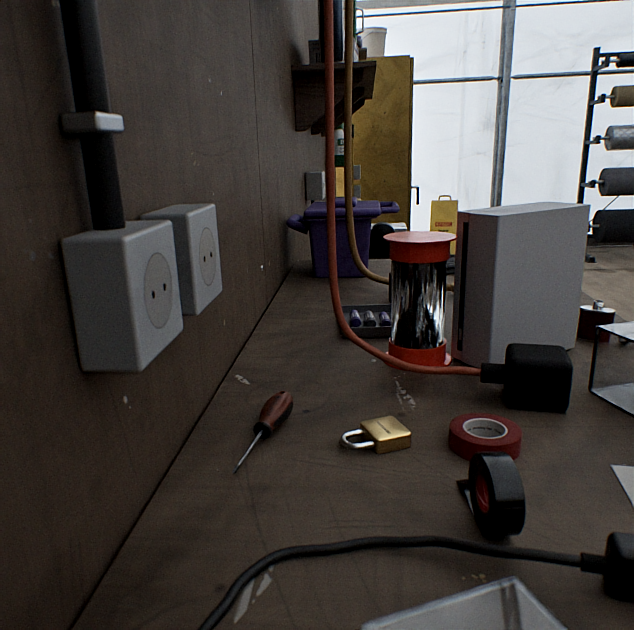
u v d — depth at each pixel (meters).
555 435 0.521
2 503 0.274
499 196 5.806
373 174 3.460
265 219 0.992
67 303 0.335
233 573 0.367
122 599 0.349
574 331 0.722
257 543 0.394
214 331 0.658
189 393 0.564
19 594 0.288
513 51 5.634
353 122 3.381
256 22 0.916
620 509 0.414
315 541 0.393
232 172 0.748
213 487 0.462
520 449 0.493
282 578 0.361
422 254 0.643
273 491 0.453
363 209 1.115
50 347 0.317
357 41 2.769
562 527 0.398
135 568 0.375
